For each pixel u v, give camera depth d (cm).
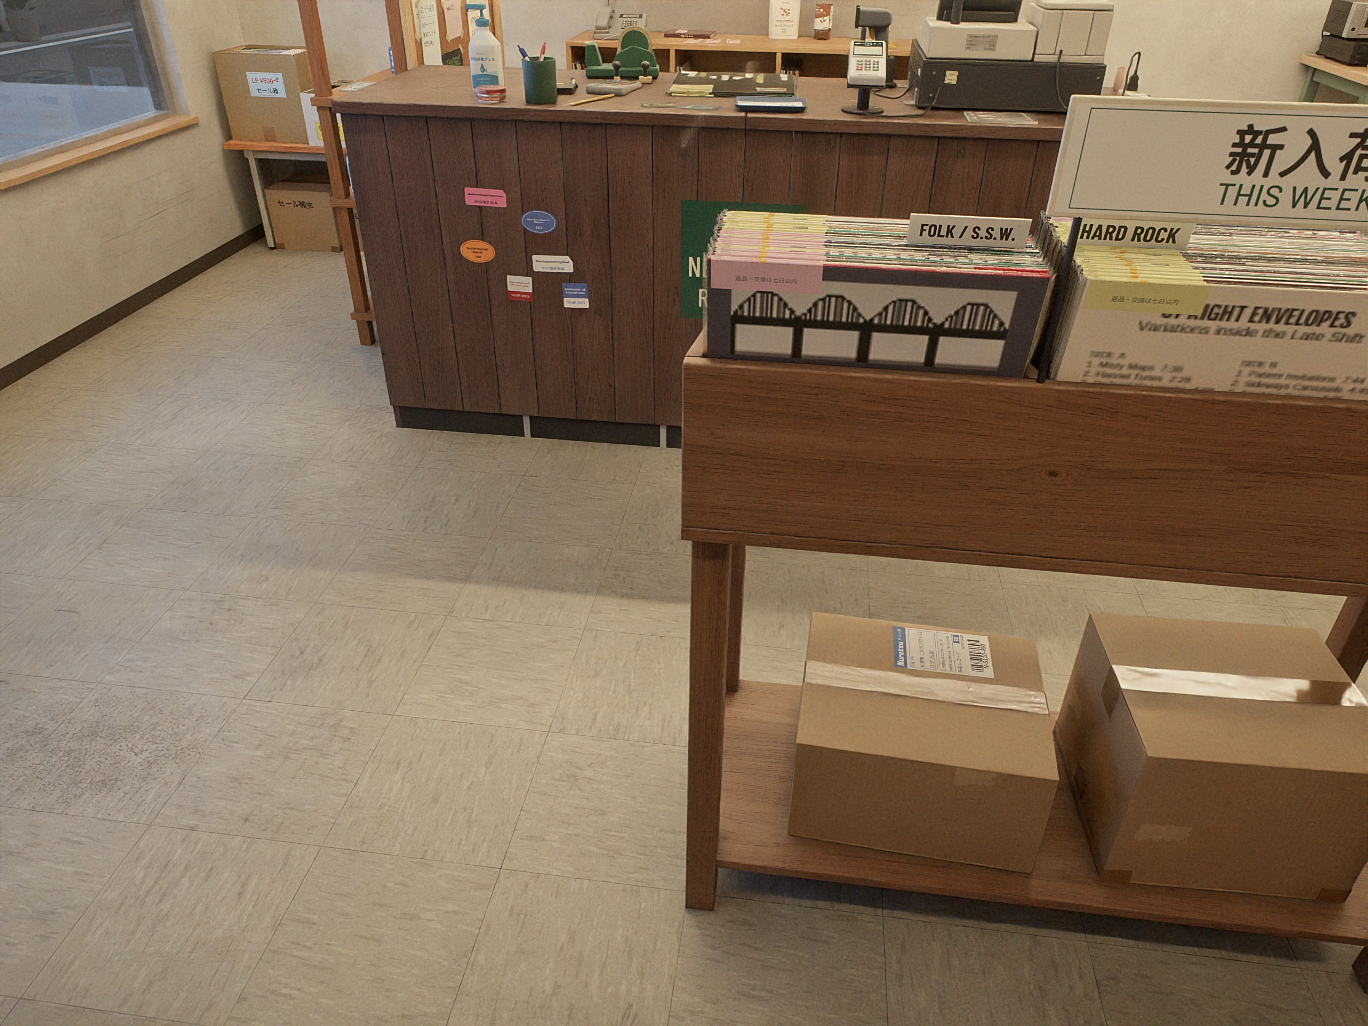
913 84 233.9
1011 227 92.8
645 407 263.9
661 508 244.9
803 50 348.6
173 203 372.3
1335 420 90.8
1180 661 140.8
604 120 223.3
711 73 262.0
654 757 173.8
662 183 230.8
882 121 215.4
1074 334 90.5
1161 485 96.8
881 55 218.1
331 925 144.8
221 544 229.2
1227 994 137.2
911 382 94.5
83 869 152.6
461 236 244.7
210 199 394.9
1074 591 217.2
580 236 240.5
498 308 254.0
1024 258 91.1
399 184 239.6
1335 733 128.8
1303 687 136.2
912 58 250.0
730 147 224.3
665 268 242.0
